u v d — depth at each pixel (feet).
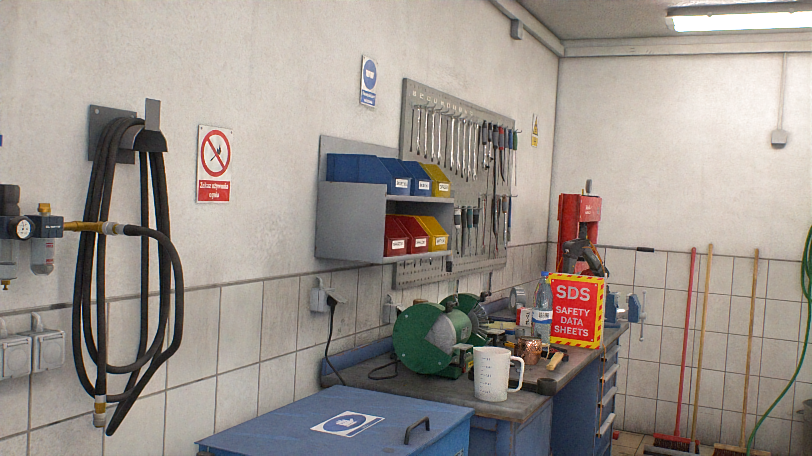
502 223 14.191
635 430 16.906
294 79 7.730
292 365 8.068
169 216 6.225
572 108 17.337
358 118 9.010
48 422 5.273
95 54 5.422
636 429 16.903
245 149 7.078
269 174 7.454
